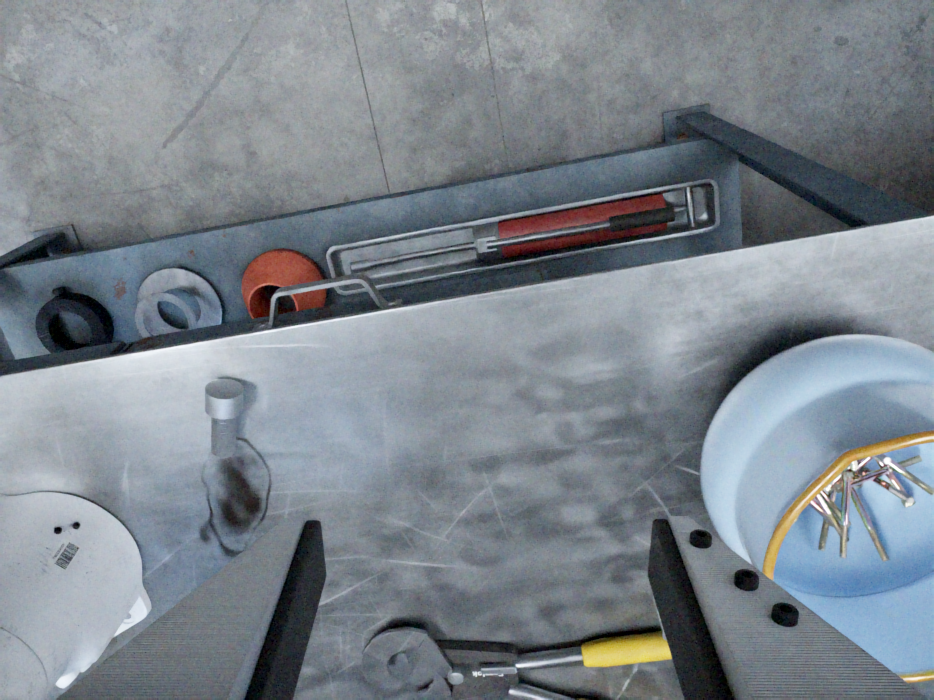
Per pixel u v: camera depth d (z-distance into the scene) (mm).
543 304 620
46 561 647
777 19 1306
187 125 1396
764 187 1420
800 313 619
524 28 1320
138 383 657
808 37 1317
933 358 549
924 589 590
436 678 769
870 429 487
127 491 701
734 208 1216
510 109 1373
